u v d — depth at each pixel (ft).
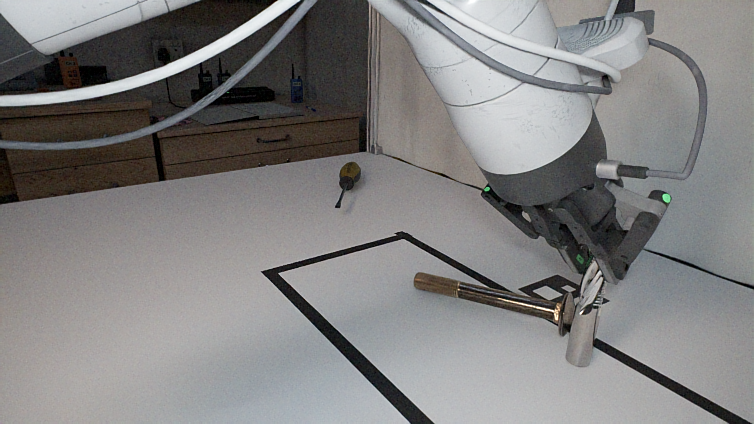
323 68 8.290
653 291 1.736
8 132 4.647
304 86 8.870
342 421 1.133
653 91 1.925
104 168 5.238
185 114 0.733
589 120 0.876
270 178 2.925
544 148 0.852
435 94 2.989
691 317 1.583
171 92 7.526
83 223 2.213
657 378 1.299
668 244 2.009
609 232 1.125
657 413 1.180
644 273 1.865
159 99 7.453
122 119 5.199
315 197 2.616
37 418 1.127
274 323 1.500
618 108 2.069
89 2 0.483
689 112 1.844
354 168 2.779
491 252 2.012
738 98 1.717
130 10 0.522
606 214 1.085
